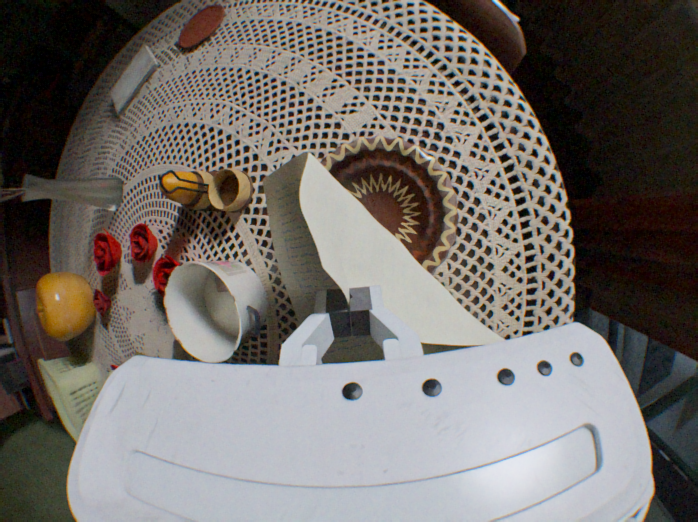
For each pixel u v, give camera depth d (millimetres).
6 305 320
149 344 325
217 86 262
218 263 236
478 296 232
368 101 233
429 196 219
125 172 306
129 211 311
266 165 260
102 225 329
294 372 75
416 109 227
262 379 72
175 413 61
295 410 64
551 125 813
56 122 517
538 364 64
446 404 61
